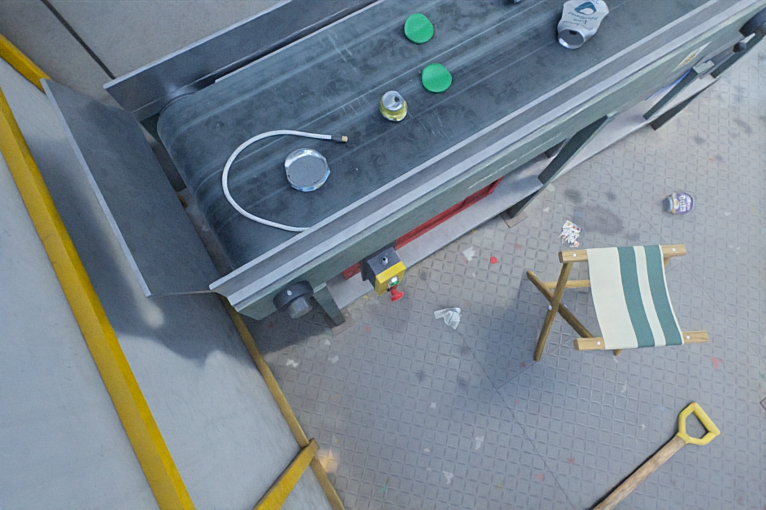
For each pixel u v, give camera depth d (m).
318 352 1.679
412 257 1.415
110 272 0.849
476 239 1.814
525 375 1.673
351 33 0.932
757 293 1.779
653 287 1.332
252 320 1.706
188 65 0.845
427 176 0.809
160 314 0.967
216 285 0.696
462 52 0.926
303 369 1.661
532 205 1.860
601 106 0.974
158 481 0.593
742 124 1.988
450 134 0.873
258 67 0.905
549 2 0.966
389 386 1.652
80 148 0.676
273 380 1.510
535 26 0.948
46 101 1.044
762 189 1.904
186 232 0.776
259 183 0.836
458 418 1.627
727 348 1.717
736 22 0.997
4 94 0.850
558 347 1.704
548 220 1.844
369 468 1.575
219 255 1.772
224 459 0.859
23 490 0.411
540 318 1.733
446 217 1.440
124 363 0.651
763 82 2.051
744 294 1.777
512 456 1.596
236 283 0.735
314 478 1.406
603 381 1.674
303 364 1.666
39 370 0.520
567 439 1.616
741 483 1.589
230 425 0.987
